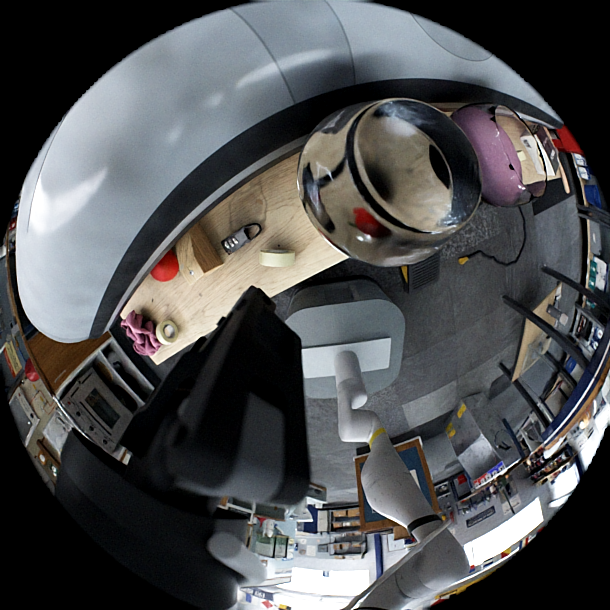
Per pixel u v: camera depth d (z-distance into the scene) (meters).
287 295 0.933
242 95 0.053
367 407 1.307
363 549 2.421
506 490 1.573
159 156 0.064
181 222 0.137
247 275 0.330
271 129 0.087
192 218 0.147
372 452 0.313
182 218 0.131
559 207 0.432
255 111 0.068
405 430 1.496
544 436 0.388
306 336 0.680
